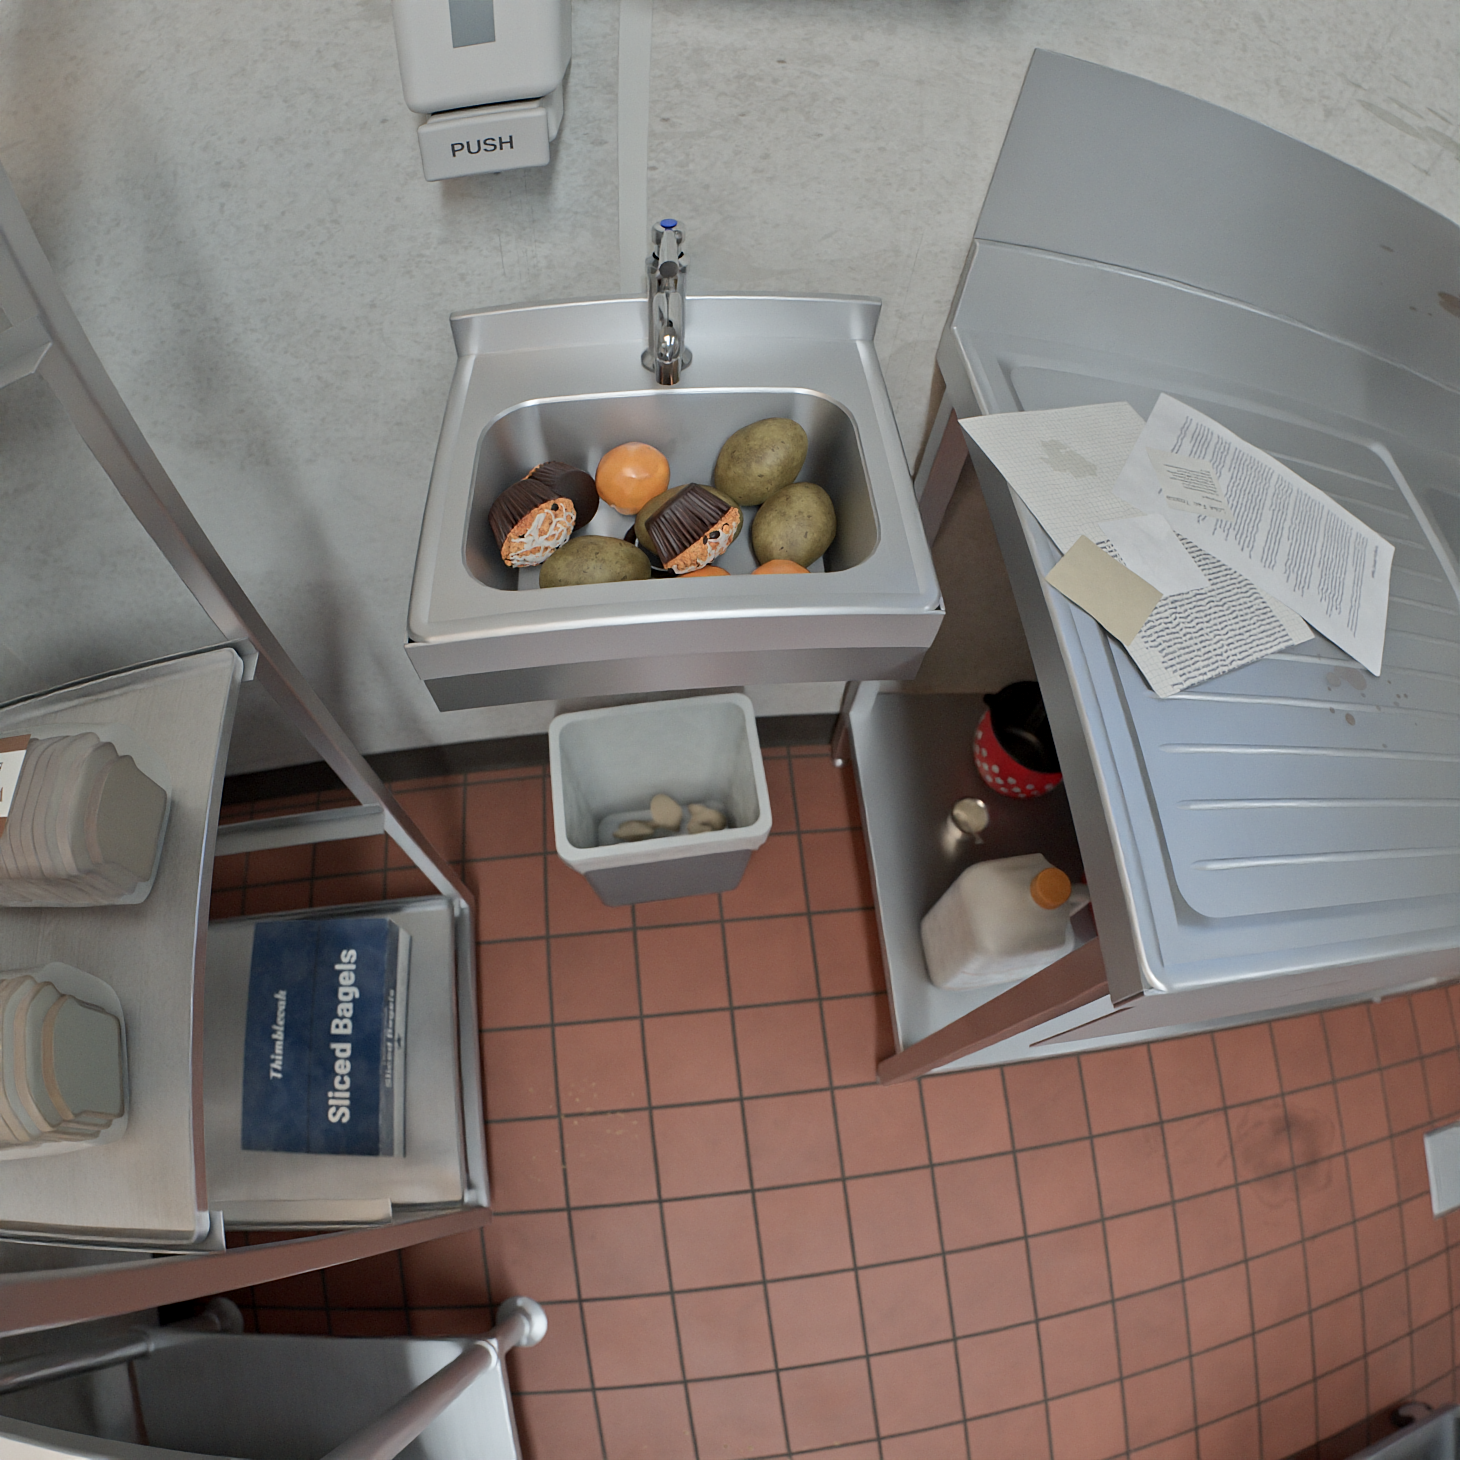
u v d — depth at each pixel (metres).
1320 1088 1.488
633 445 0.633
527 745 1.357
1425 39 0.269
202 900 0.462
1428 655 0.649
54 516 0.579
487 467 0.594
